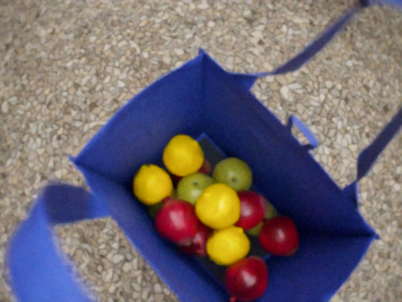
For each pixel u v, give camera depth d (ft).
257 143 1.444
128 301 1.821
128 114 1.086
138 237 1.079
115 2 2.435
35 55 2.301
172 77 1.092
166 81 1.090
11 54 2.317
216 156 2.036
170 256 1.451
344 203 0.987
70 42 2.324
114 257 1.898
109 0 2.444
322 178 1.019
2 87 2.225
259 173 1.797
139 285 1.853
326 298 0.873
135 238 0.976
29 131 2.116
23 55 2.307
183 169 1.594
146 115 1.206
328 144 2.104
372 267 1.871
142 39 2.315
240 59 2.267
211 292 1.415
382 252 1.897
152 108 1.211
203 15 2.380
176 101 1.333
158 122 1.370
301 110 2.167
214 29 2.341
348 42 2.349
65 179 2.025
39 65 2.271
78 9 2.427
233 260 1.431
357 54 2.319
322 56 2.296
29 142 2.093
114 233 1.939
